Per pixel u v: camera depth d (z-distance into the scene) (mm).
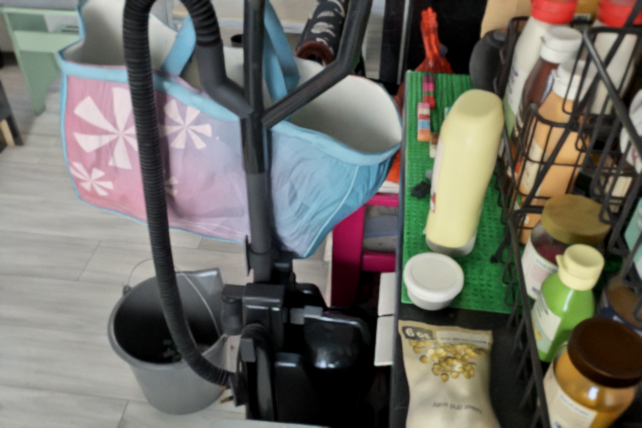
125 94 860
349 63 753
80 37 902
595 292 614
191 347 1117
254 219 936
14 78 2881
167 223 948
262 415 1214
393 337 613
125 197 995
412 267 619
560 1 679
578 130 462
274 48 895
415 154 825
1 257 1961
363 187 961
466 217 619
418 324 575
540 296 532
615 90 399
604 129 564
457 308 620
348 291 1440
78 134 900
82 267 1930
